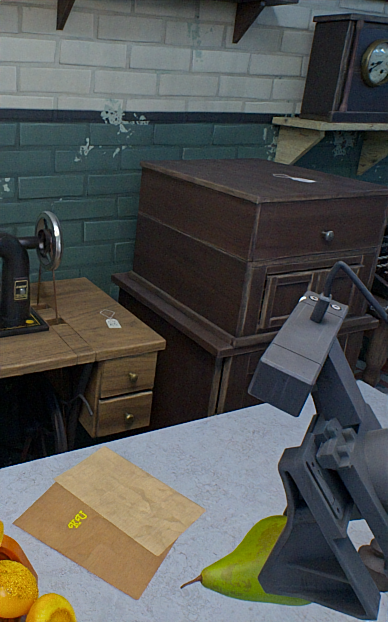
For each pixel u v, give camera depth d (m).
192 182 1.366
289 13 1.798
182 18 1.658
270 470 0.922
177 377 1.446
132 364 1.325
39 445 1.675
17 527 0.783
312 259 1.293
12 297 1.364
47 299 1.538
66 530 0.781
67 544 0.757
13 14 1.460
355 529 0.808
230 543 0.774
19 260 1.340
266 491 0.874
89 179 1.694
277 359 0.320
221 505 0.841
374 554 0.719
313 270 1.301
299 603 0.390
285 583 0.374
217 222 1.298
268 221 1.204
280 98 1.887
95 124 1.646
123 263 1.839
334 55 1.730
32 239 1.362
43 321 1.374
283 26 1.804
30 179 1.617
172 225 1.464
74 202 1.696
